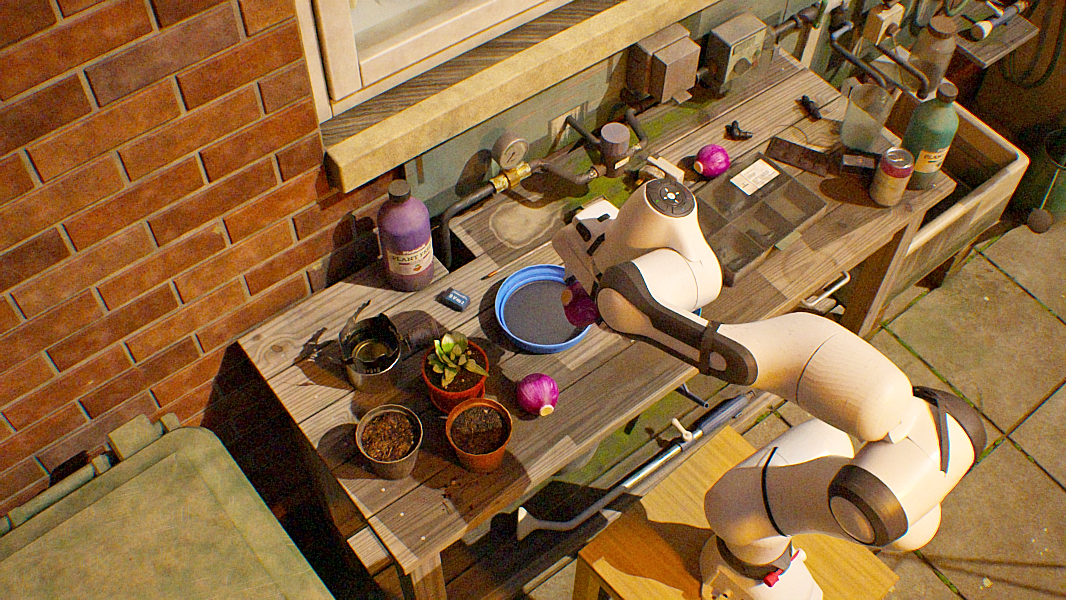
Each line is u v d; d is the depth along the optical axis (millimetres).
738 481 1482
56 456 1766
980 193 2583
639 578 1797
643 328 1340
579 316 1626
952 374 2841
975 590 2479
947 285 3015
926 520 1261
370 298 1900
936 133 1949
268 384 1793
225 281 1758
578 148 2126
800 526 1426
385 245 1816
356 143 1709
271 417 2115
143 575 1443
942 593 2477
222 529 1491
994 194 2633
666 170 2028
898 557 2530
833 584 1795
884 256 2278
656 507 1875
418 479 1694
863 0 2479
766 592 1694
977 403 2788
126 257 1569
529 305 1890
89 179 1424
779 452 1511
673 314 1304
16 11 1182
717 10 2108
